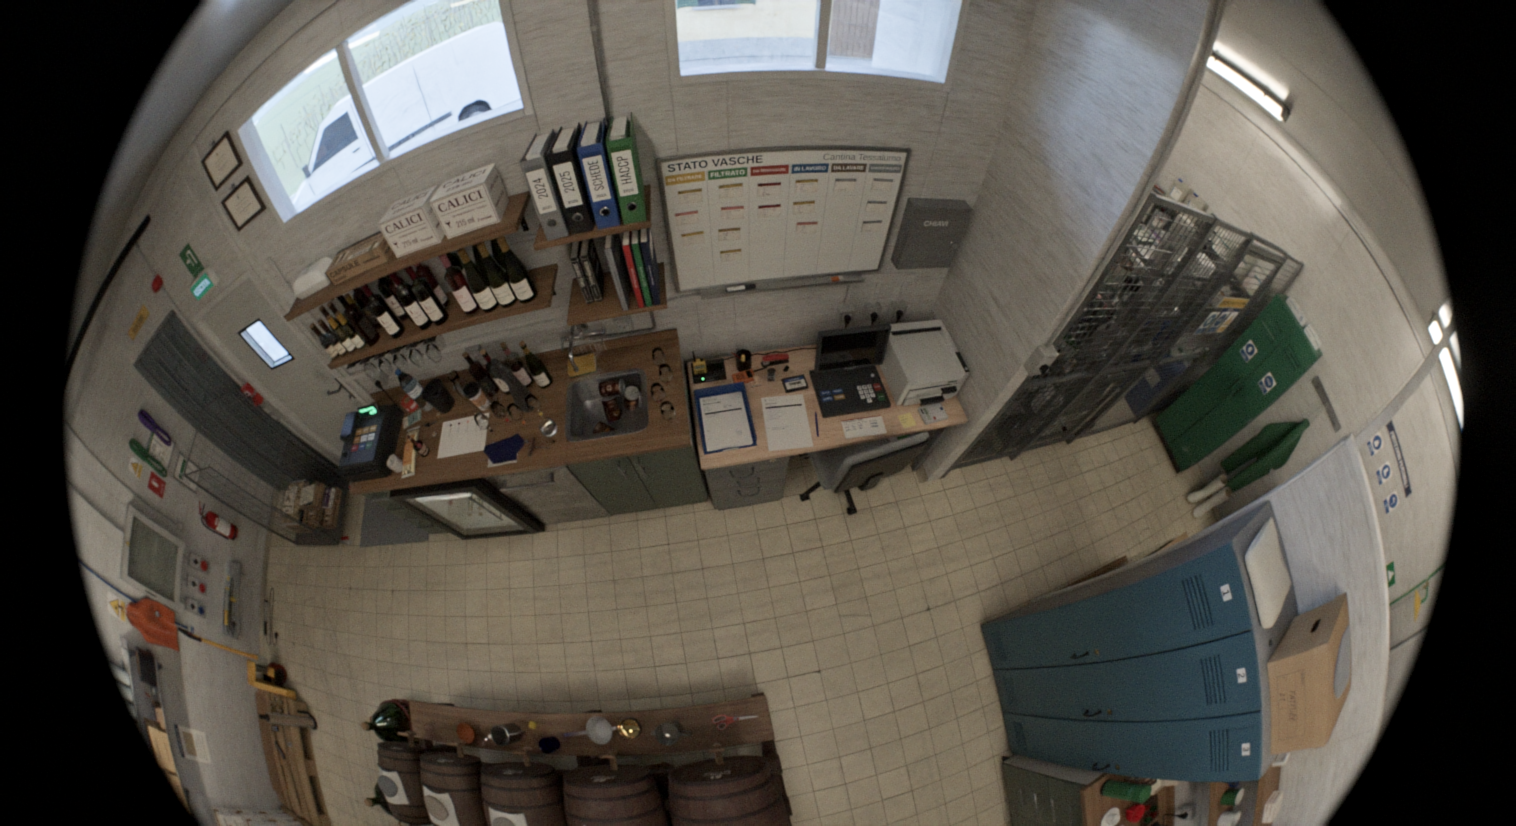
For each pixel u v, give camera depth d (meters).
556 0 0.738
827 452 2.314
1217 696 0.588
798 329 2.273
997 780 1.683
